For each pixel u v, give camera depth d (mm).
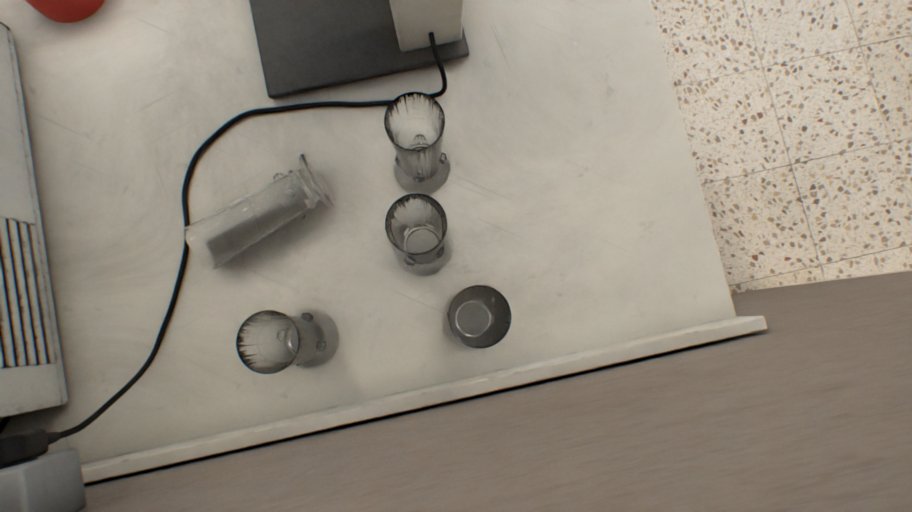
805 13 1694
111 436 686
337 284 705
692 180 720
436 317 701
